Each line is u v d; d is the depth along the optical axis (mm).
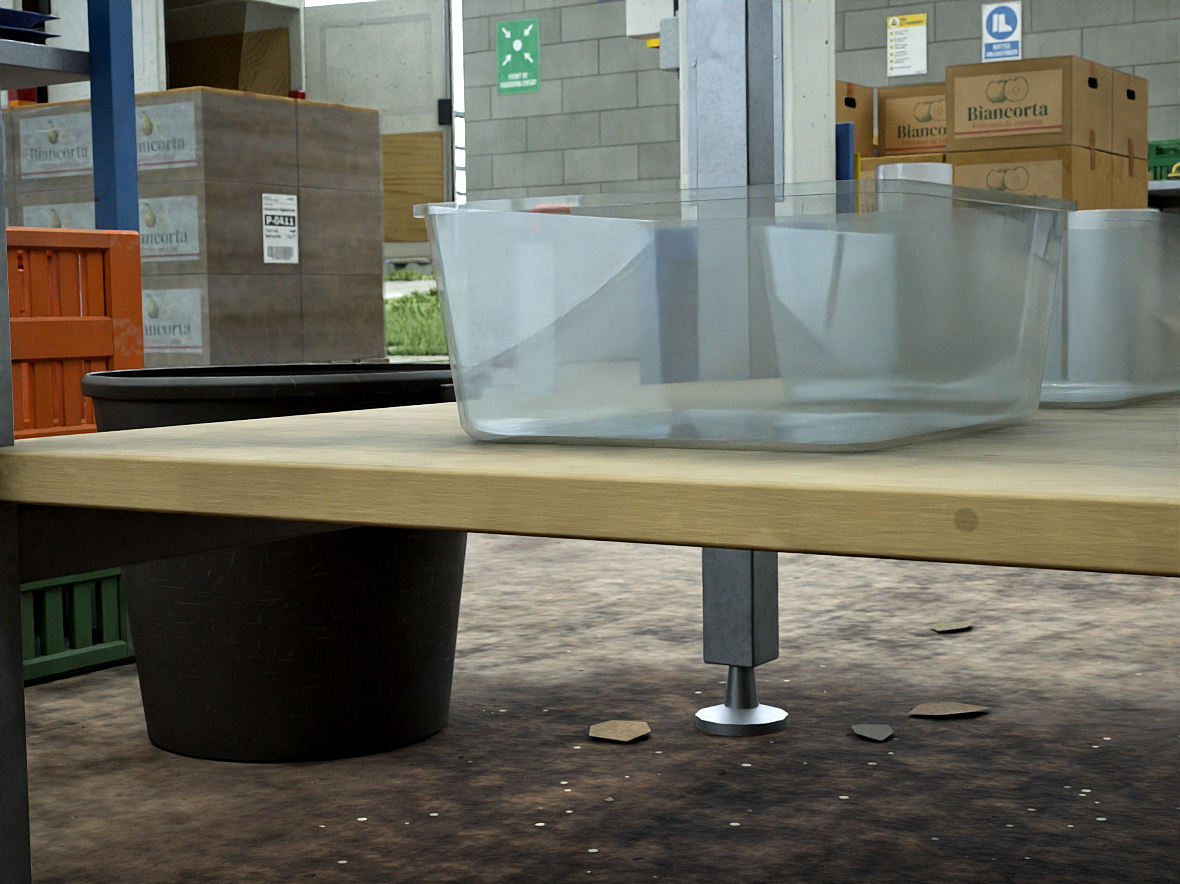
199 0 9255
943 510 483
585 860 960
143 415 1151
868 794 1081
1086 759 1155
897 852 965
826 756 1173
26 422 1598
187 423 1140
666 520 529
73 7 7486
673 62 4920
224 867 958
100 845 1002
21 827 711
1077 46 8821
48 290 1576
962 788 1091
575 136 10384
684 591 1865
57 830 1033
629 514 535
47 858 980
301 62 9119
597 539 544
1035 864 941
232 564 1154
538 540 2297
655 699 1353
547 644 1582
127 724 1298
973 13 9086
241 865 961
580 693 1378
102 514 749
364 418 847
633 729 1246
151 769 1168
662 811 1051
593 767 1155
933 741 1209
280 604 1158
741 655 1238
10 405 702
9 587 704
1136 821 1016
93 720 1313
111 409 1179
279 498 608
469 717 1303
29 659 1436
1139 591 1818
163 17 7130
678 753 1188
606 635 1621
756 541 514
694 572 1998
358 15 8868
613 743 1218
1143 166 5914
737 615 1237
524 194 10598
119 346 1510
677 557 2120
